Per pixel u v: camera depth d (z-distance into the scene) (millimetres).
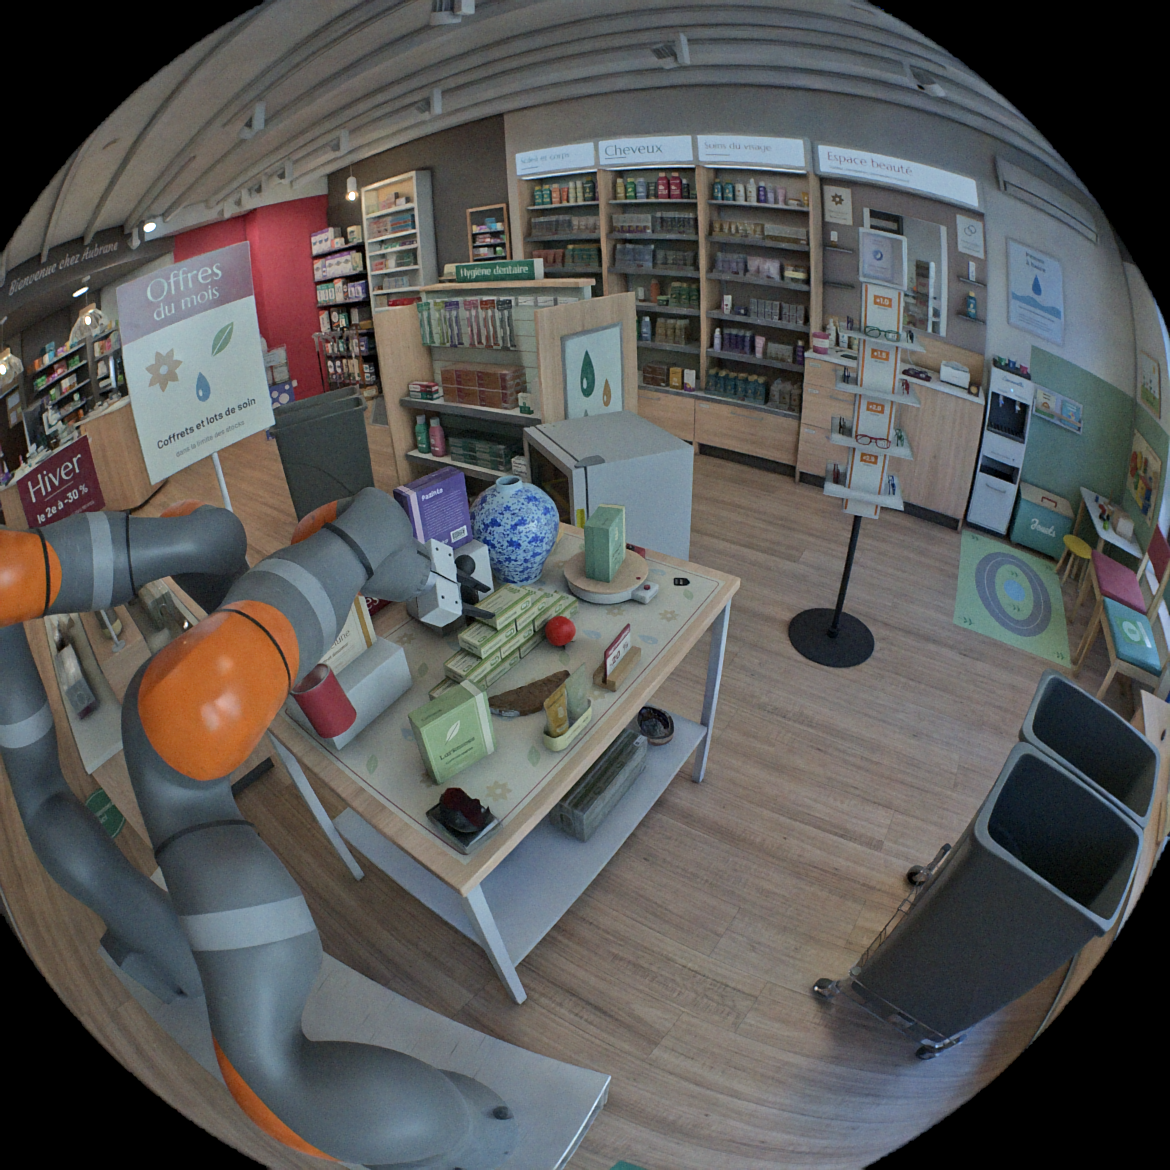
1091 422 2401
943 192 2243
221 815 441
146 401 808
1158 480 1643
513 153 4056
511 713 1104
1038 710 950
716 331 3888
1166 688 1262
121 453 3957
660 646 1257
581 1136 799
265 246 5205
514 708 1110
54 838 465
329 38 1242
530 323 2500
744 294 3685
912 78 1091
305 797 1334
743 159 2857
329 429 2647
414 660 1258
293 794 1860
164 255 4490
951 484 3007
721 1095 947
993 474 3118
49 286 2510
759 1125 826
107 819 1626
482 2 1351
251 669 442
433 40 1619
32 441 2824
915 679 2149
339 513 757
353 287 5617
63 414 4327
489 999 1262
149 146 1702
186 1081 746
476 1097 535
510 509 1338
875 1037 980
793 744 1960
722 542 3139
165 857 374
